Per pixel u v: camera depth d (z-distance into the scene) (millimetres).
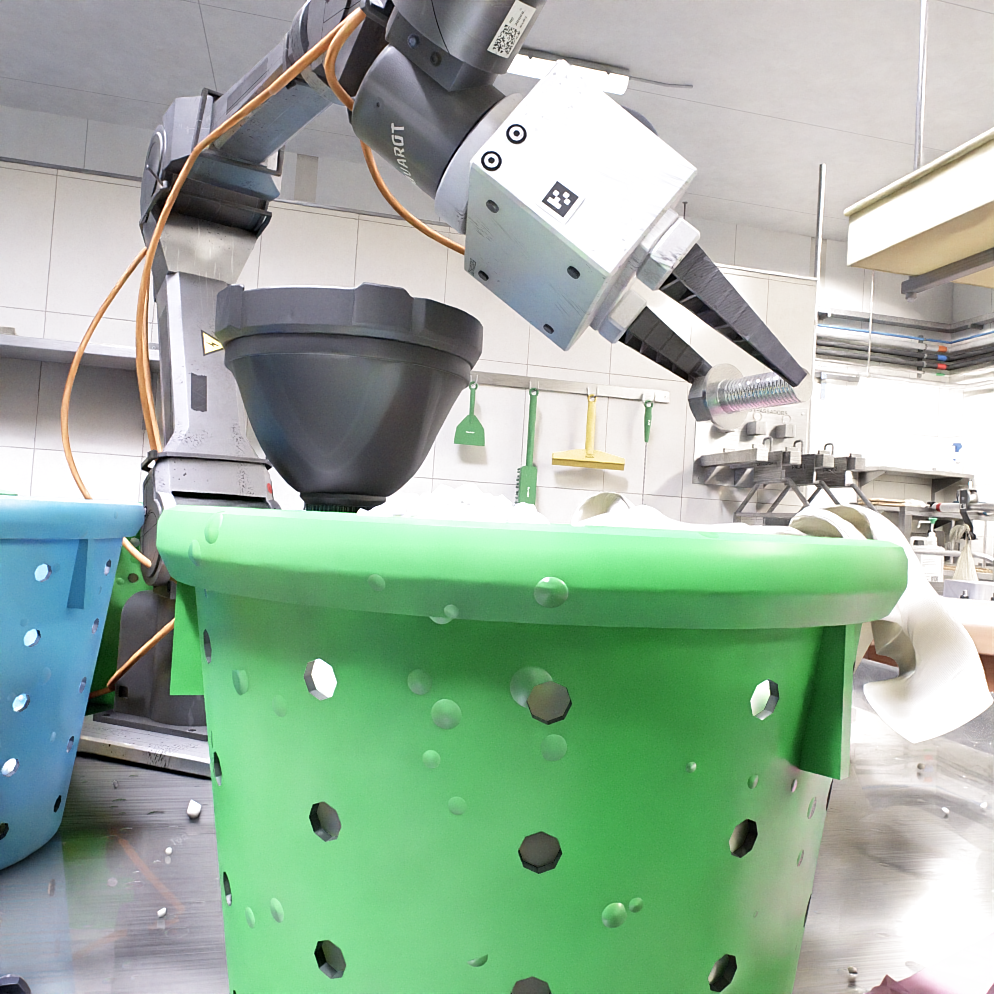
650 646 145
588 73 4252
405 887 151
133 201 2459
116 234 2446
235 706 172
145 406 583
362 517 143
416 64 357
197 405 583
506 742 145
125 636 559
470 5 330
